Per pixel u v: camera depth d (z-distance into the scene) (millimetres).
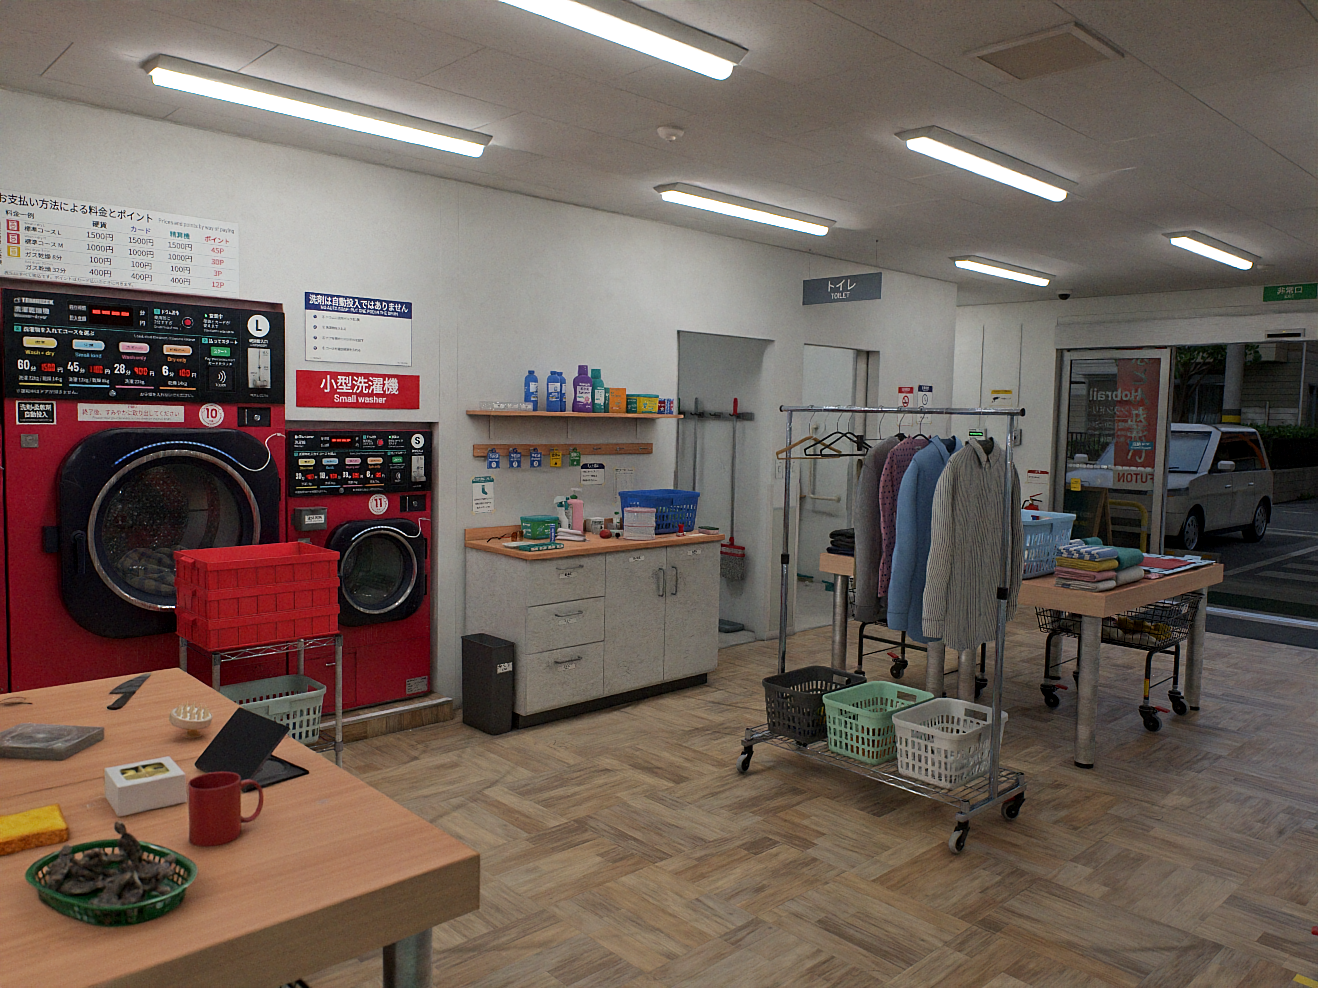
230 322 4021
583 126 3805
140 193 3799
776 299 6412
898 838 3529
